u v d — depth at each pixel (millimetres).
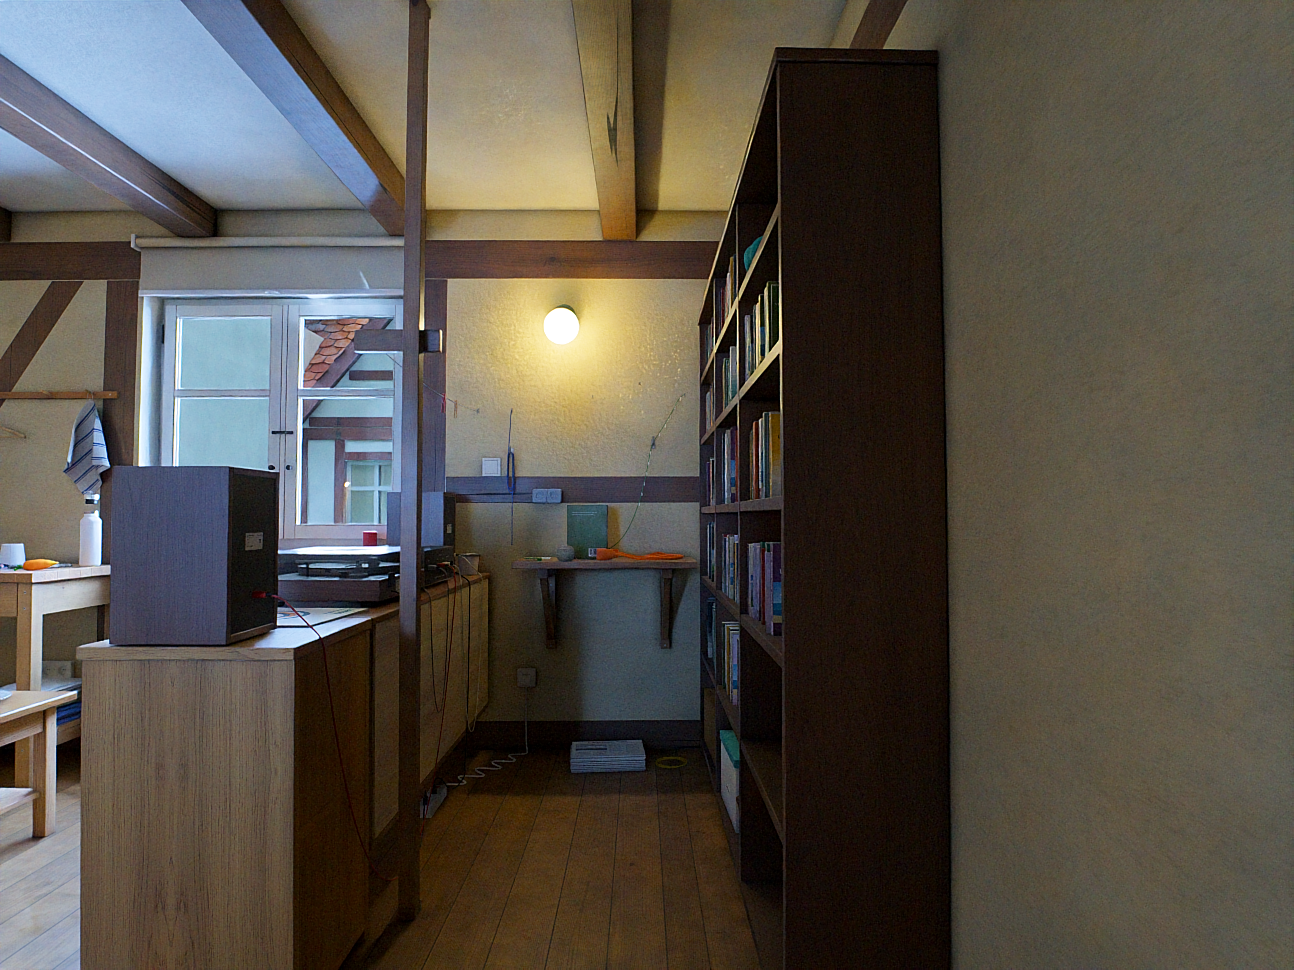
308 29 2140
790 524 1366
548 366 3414
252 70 2100
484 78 2396
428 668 2390
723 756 2538
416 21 2010
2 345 3369
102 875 1435
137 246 3359
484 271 3423
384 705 1976
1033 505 1071
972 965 1258
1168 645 791
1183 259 767
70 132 2503
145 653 1445
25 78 2308
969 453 1282
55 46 2191
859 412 1376
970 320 1276
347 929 1713
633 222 3233
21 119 2334
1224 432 714
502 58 2290
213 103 2521
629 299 3433
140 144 2793
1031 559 1076
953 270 1345
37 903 1972
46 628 3325
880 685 1358
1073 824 965
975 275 1256
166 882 1437
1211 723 729
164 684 1452
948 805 1352
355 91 2463
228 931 1436
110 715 1447
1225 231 710
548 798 2769
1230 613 706
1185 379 766
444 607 2588
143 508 1460
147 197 2935
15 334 3372
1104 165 899
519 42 2212
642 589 3384
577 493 3393
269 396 3482
